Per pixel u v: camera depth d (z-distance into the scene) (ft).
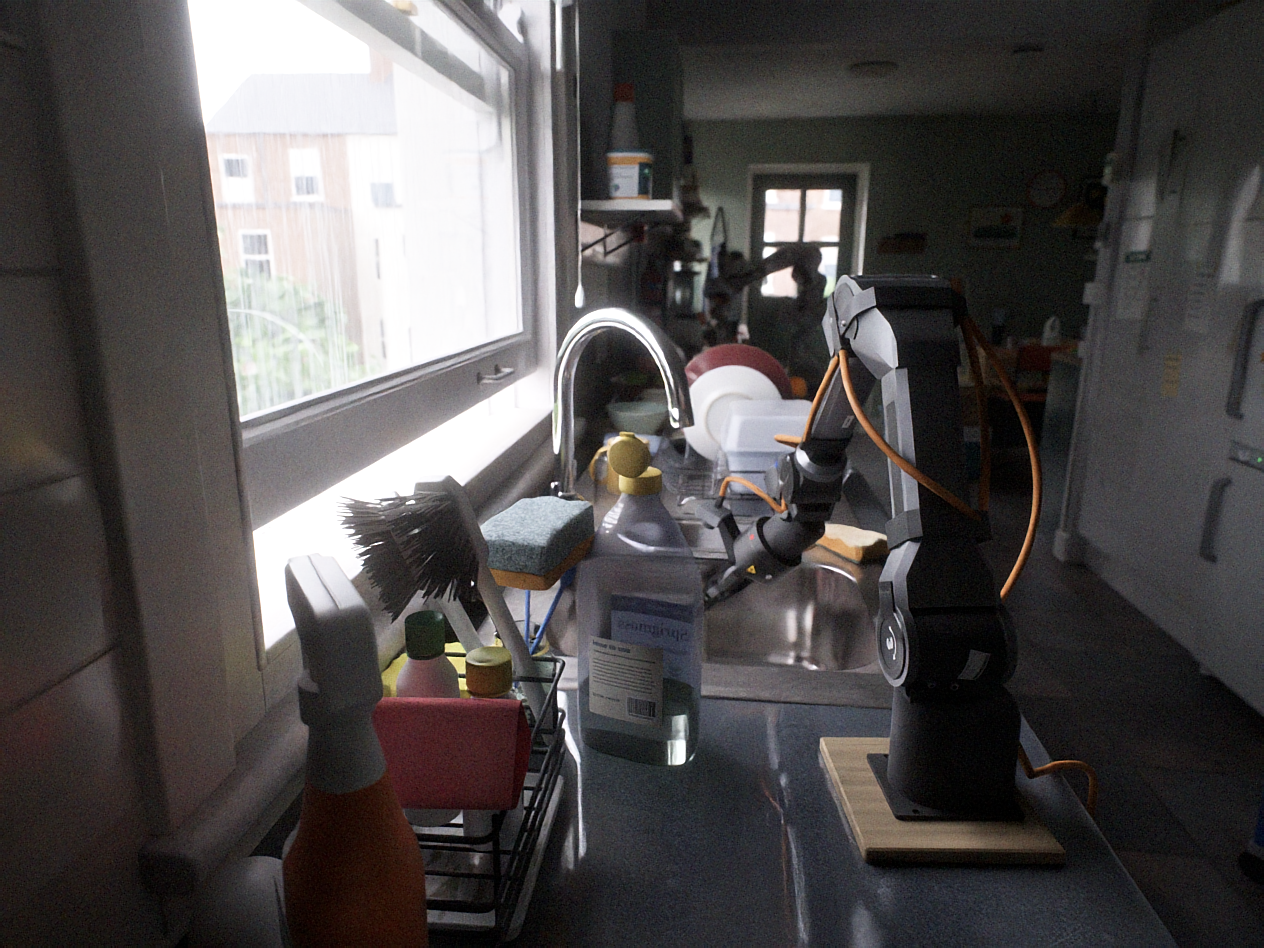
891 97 17.814
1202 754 7.632
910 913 1.775
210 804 1.723
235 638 1.908
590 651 2.254
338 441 2.665
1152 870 6.172
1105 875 1.896
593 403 7.055
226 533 1.859
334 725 1.216
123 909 1.564
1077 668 9.191
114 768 1.523
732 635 3.909
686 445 6.283
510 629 2.027
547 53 5.009
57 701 1.387
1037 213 20.216
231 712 1.904
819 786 2.192
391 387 3.103
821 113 19.664
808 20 11.063
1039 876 1.888
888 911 1.779
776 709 2.565
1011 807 2.037
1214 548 8.658
